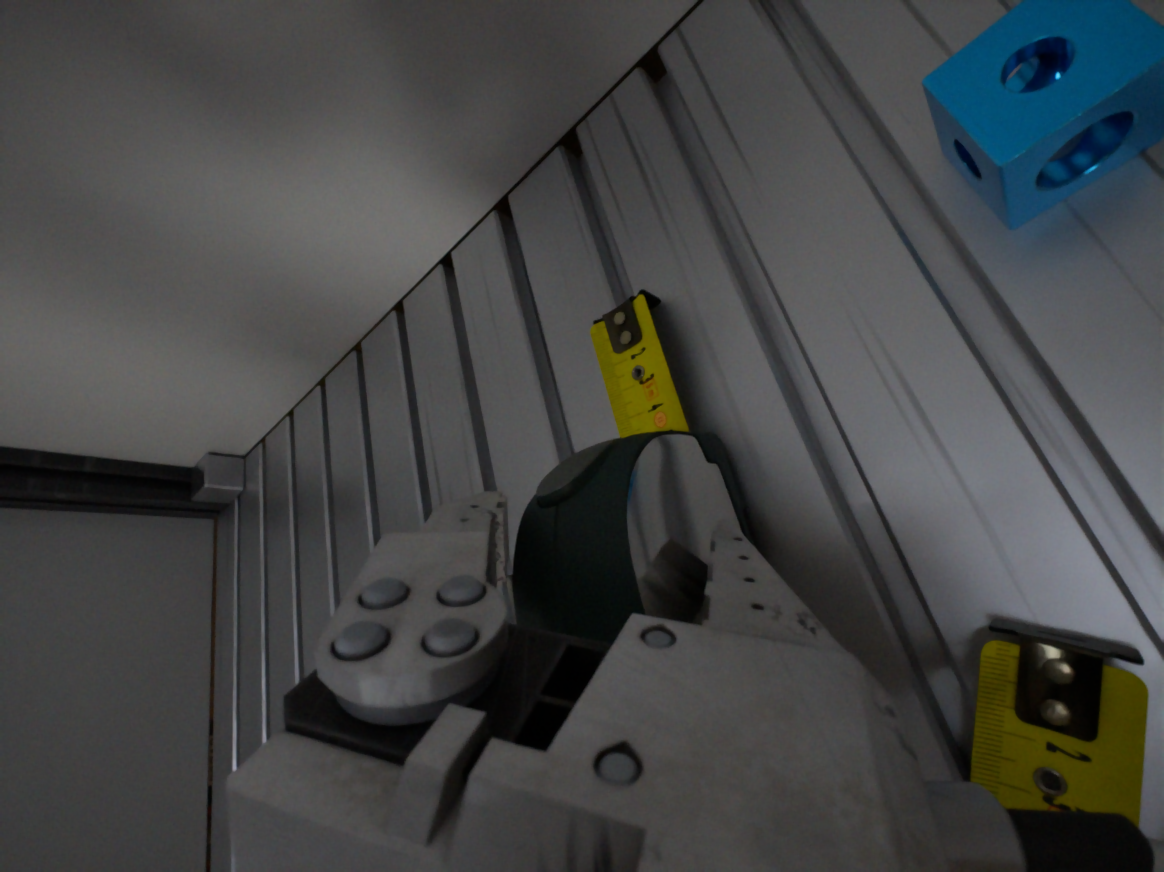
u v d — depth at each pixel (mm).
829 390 159
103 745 351
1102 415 121
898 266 152
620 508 119
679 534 129
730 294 184
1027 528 126
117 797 346
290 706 65
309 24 191
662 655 67
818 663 65
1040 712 110
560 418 237
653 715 57
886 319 152
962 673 129
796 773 51
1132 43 104
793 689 61
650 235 210
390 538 90
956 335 141
